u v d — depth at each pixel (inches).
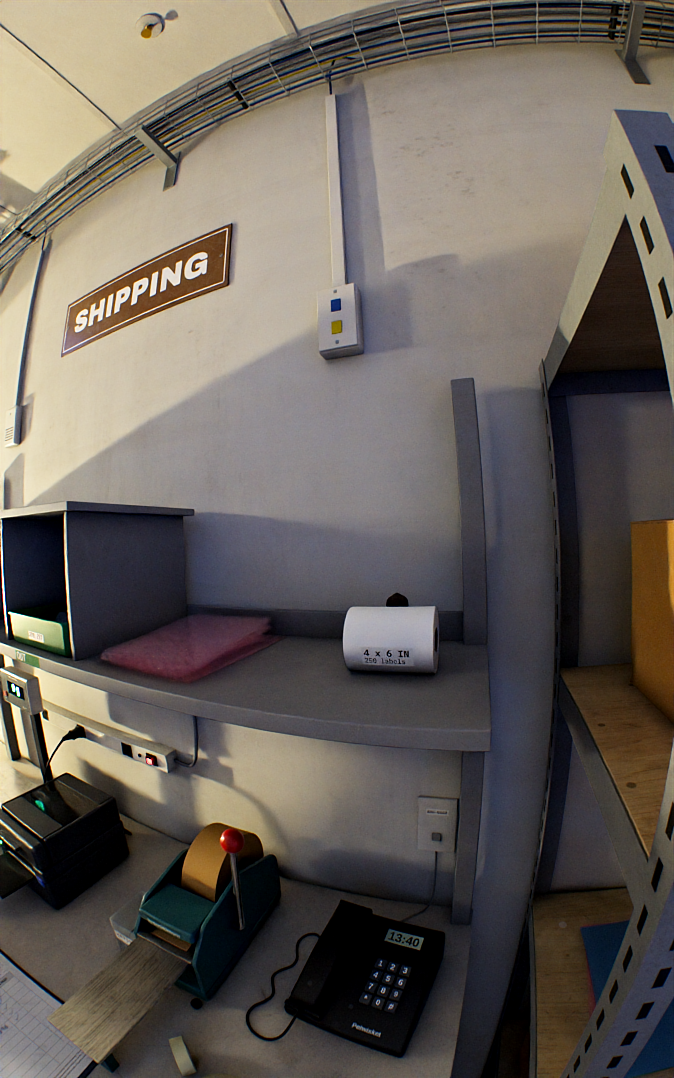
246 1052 11.61
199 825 30.56
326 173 28.42
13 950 14.00
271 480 28.83
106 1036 8.95
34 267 42.89
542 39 22.14
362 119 27.58
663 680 13.83
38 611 24.37
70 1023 8.93
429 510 25.24
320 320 26.40
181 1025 12.69
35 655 19.72
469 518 22.18
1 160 31.97
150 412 32.99
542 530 22.97
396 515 25.90
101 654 21.13
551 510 22.82
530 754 22.47
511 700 23.10
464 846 21.22
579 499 22.28
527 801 22.27
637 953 5.32
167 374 32.53
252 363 29.73
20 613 21.58
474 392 22.27
